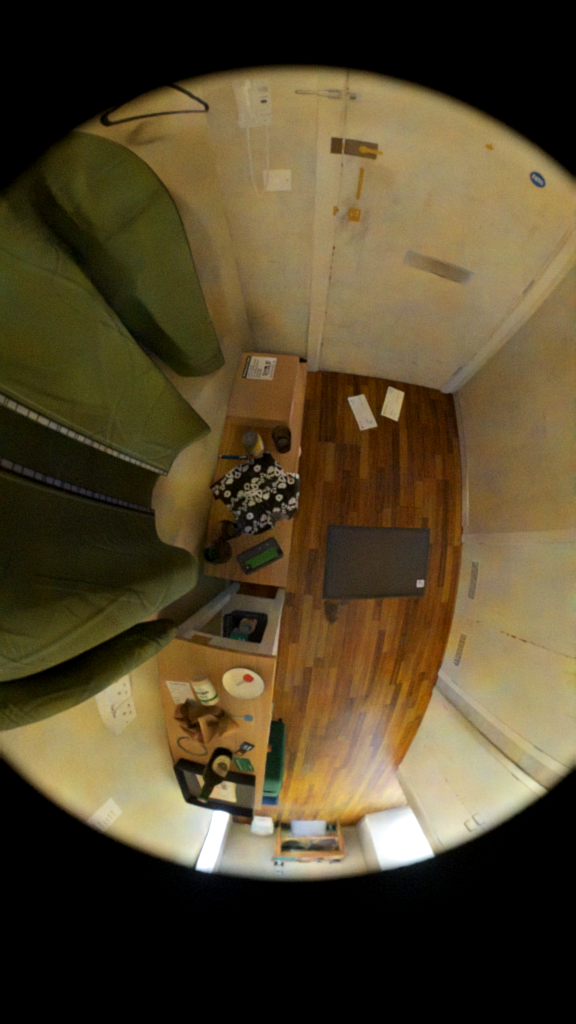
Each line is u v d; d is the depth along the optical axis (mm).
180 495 676
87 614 158
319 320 1070
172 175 221
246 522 868
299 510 1337
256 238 651
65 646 123
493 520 1025
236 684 446
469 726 586
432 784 452
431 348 1128
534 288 496
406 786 619
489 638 799
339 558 1271
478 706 623
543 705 277
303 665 1146
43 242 62
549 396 646
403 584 1230
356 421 1441
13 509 132
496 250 448
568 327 441
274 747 764
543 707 270
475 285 655
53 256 82
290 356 922
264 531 860
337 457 1396
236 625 1008
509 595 772
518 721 337
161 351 384
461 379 1294
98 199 89
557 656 360
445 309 845
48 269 86
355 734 1001
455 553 1265
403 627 1181
